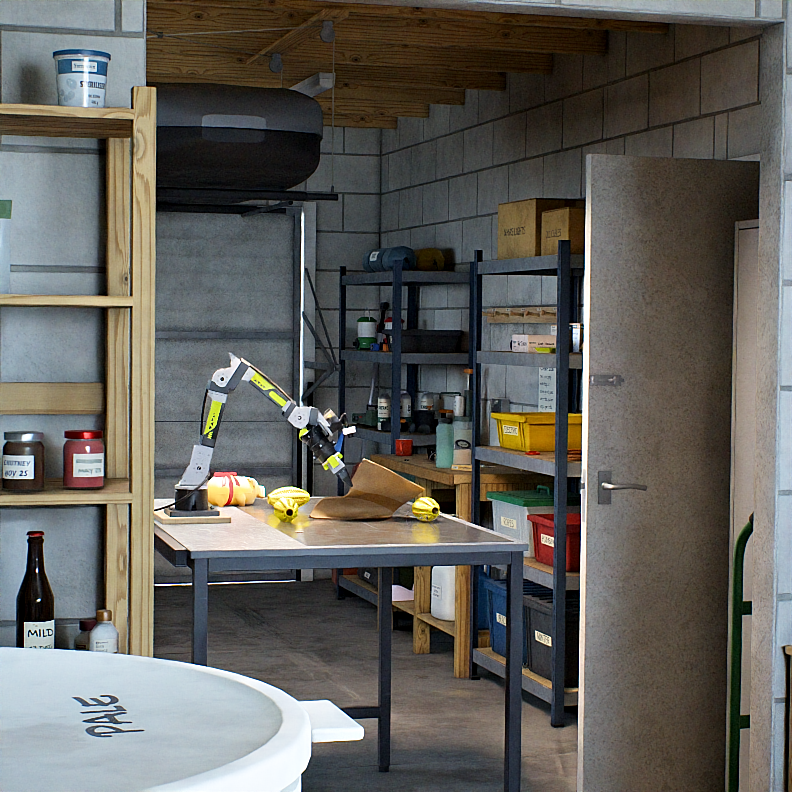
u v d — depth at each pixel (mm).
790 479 3948
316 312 10631
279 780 701
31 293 3476
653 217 5563
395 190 10436
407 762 6222
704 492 5654
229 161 6187
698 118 6706
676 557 5632
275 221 10535
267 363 10554
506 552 4768
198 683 853
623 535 5572
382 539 4820
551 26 6844
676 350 5605
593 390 5522
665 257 5581
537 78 8267
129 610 3192
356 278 9572
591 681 5557
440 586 8097
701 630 5669
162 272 10358
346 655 8237
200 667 877
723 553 5683
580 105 7780
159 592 10123
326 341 10655
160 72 8202
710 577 5672
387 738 6074
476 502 7704
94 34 3494
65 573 3514
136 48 3515
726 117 6484
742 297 5456
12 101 3452
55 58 3209
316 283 10625
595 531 5542
